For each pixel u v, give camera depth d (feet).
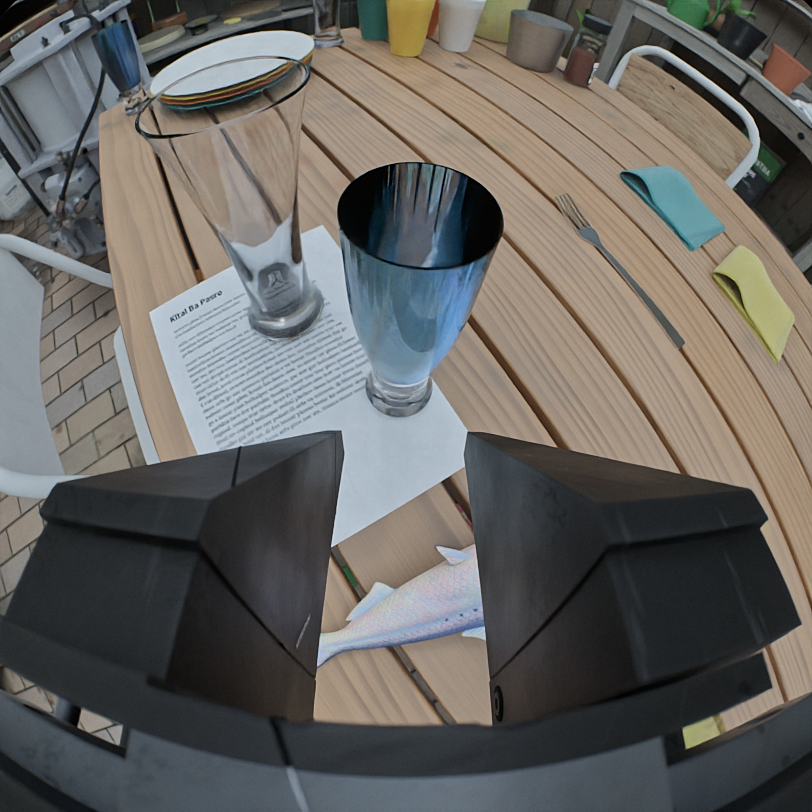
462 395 0.903
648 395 0.948
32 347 1.207
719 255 1.200
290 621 0.206
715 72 3.452
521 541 0.210
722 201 1.375
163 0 3.083
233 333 0.908
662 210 1.207
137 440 3.169
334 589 0.748
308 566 0.258
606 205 1.193
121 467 3.073
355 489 0.814
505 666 0.223
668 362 0.991
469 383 0.914
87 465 3.036
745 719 0.655
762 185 3.523
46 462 1.029
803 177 3.292
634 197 1.238
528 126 1.335
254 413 0.849
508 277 1.027
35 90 1.631
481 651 0.726
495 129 1.292
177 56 4.251
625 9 2.911
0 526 2.681
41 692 2.190
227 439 0.825
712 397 0.988
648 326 1.025
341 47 1.558
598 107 1.506
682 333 1.033
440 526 0.806
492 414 0.894
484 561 0.307
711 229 1.229
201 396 0.851
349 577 2.933
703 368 1.000
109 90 2.294
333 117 1.249
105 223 1.022
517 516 0.221
